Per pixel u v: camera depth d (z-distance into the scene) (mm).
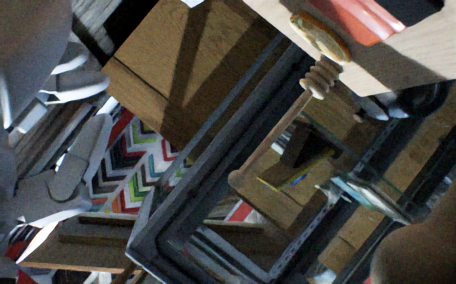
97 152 405
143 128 5243
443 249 88
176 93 1800
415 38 329
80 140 402
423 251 87
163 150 5245
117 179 5232
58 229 2392
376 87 456
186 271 932
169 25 1796
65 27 142
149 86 1790
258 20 1816
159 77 1796
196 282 930
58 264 1777
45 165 3050
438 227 90
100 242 2135
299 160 1033
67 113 2510
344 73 484
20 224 415
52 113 2236
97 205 5217
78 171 396
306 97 474
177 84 1800
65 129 2790
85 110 2941
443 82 1226
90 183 5210
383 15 306
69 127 2870
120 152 5223
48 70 141
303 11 419
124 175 5236
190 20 1801
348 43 414
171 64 1798
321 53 480
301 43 494
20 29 128
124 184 5253
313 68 472
